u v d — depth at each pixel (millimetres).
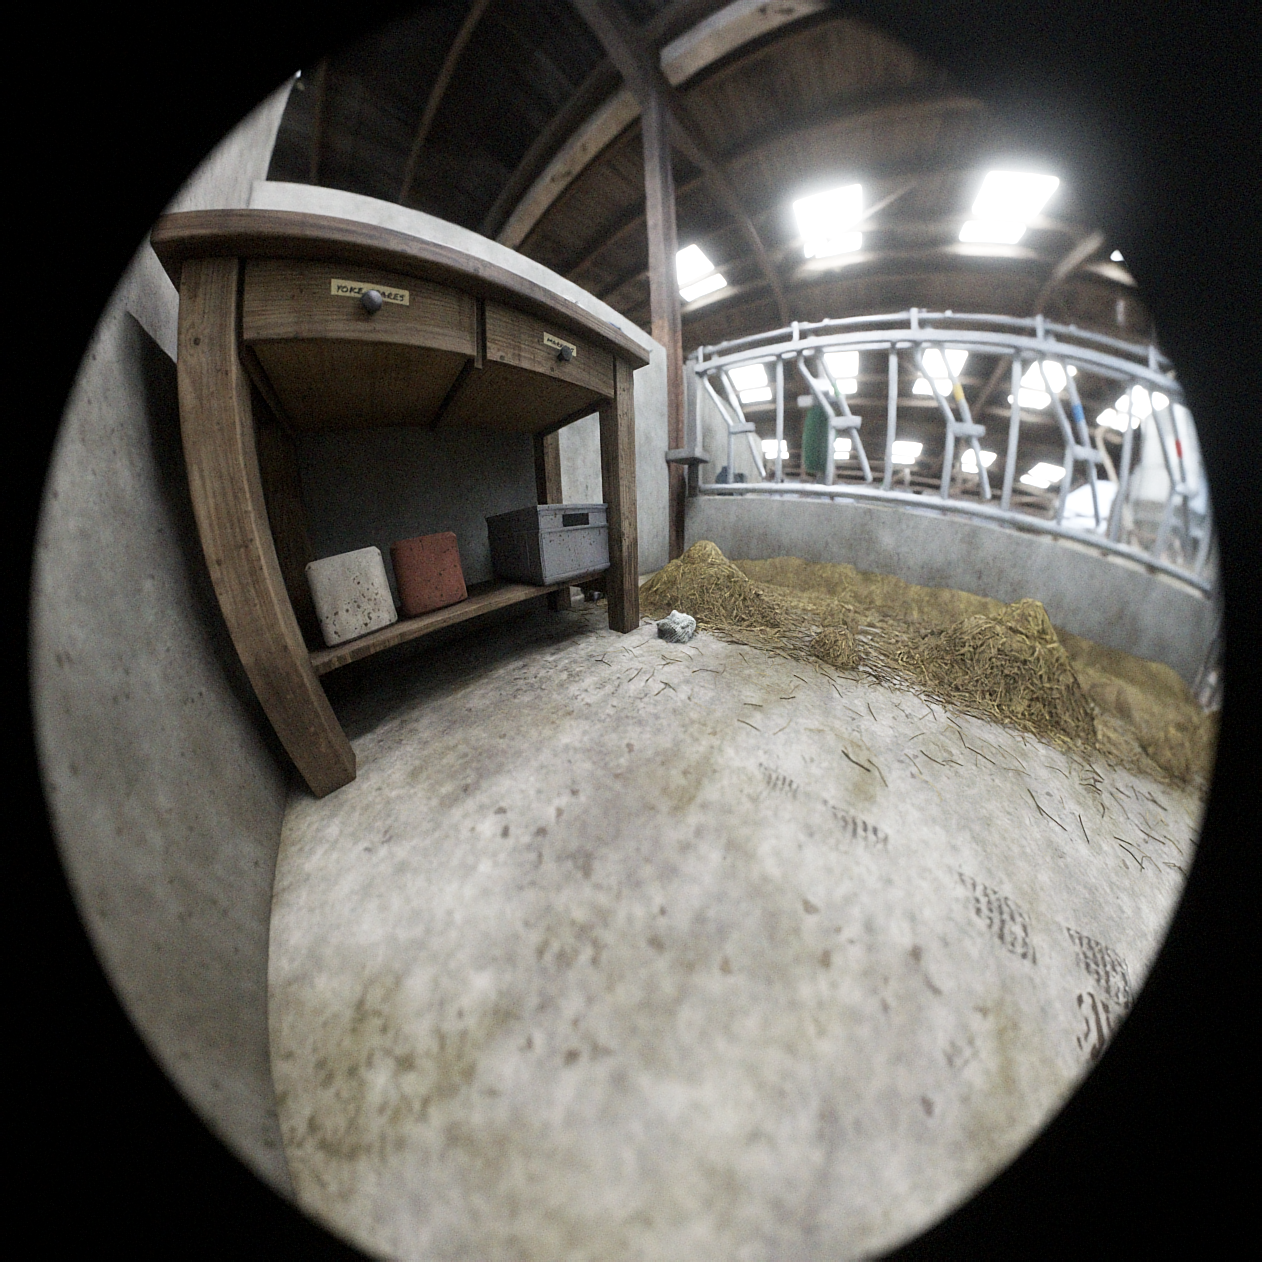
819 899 226
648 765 444
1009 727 341
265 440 313
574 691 650
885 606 1132
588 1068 124
